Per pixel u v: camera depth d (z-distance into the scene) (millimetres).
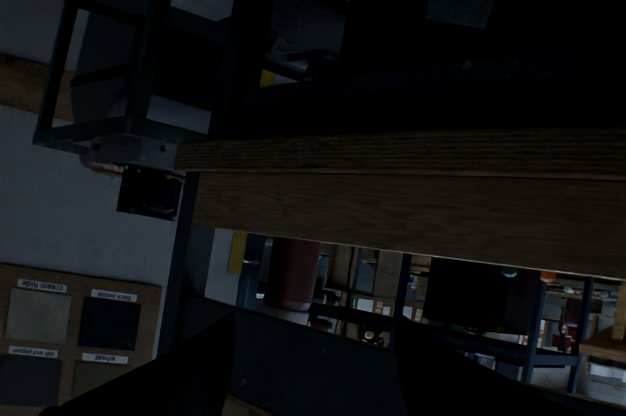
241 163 881
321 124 840
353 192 725
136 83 1113
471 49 897
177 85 1793
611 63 562
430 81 718
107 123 1171
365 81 793
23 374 2701
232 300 3341
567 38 787
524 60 632
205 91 1850
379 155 698
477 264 4097
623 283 961
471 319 4062
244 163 875
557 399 525
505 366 3992
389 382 660
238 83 991
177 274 967
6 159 2640
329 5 1342
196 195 961
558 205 543
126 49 1736
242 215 869
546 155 553
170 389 164
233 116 990
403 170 671
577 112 581
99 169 1446
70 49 2774
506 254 574
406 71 746
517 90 633
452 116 688
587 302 3835
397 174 681
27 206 2707
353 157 726
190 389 178
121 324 2971
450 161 628
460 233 614
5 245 2657
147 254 3055
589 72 577
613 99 556
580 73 584
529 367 3510
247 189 870
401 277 4280
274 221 818
